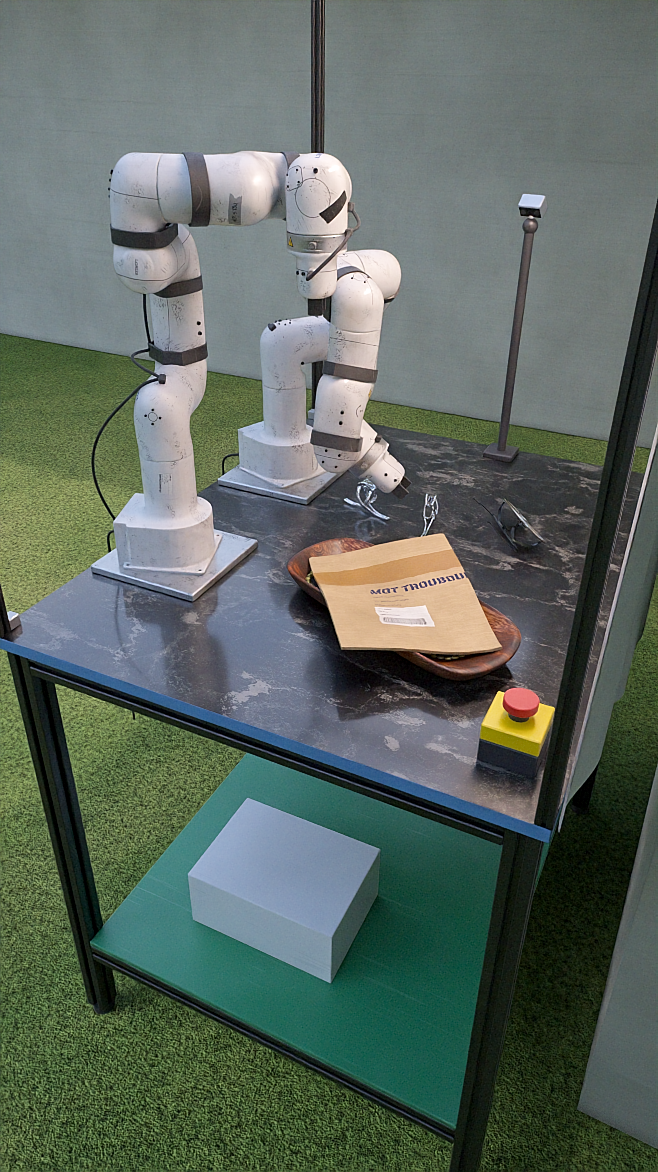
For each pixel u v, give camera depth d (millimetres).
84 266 5081
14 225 5172
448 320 4232
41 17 4456
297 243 1052
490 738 950
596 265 3810
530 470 1676
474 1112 1237
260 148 4252
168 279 1109
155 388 1186
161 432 1202
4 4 4516
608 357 3972
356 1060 1340
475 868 1659
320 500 1550
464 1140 1275
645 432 4058
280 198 1102
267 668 1117
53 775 1301
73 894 1454
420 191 4001
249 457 1598
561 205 3760
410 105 3846
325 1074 1361
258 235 4478
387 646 1070
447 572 1231
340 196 1025
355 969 1472
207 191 1024
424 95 3801
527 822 897
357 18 3779
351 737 1004
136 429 1218
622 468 671
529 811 909
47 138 4780
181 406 1204
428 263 4143
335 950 1423
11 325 5570
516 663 1133
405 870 1653
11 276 5373
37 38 4522
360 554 1298
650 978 1266
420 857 1680
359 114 3963
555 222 3803
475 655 1104
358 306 1239
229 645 1160
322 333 1498
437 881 1631
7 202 5114
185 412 1213
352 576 1251
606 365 3993
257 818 1597
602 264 3797
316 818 1763
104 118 4563
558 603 1262
